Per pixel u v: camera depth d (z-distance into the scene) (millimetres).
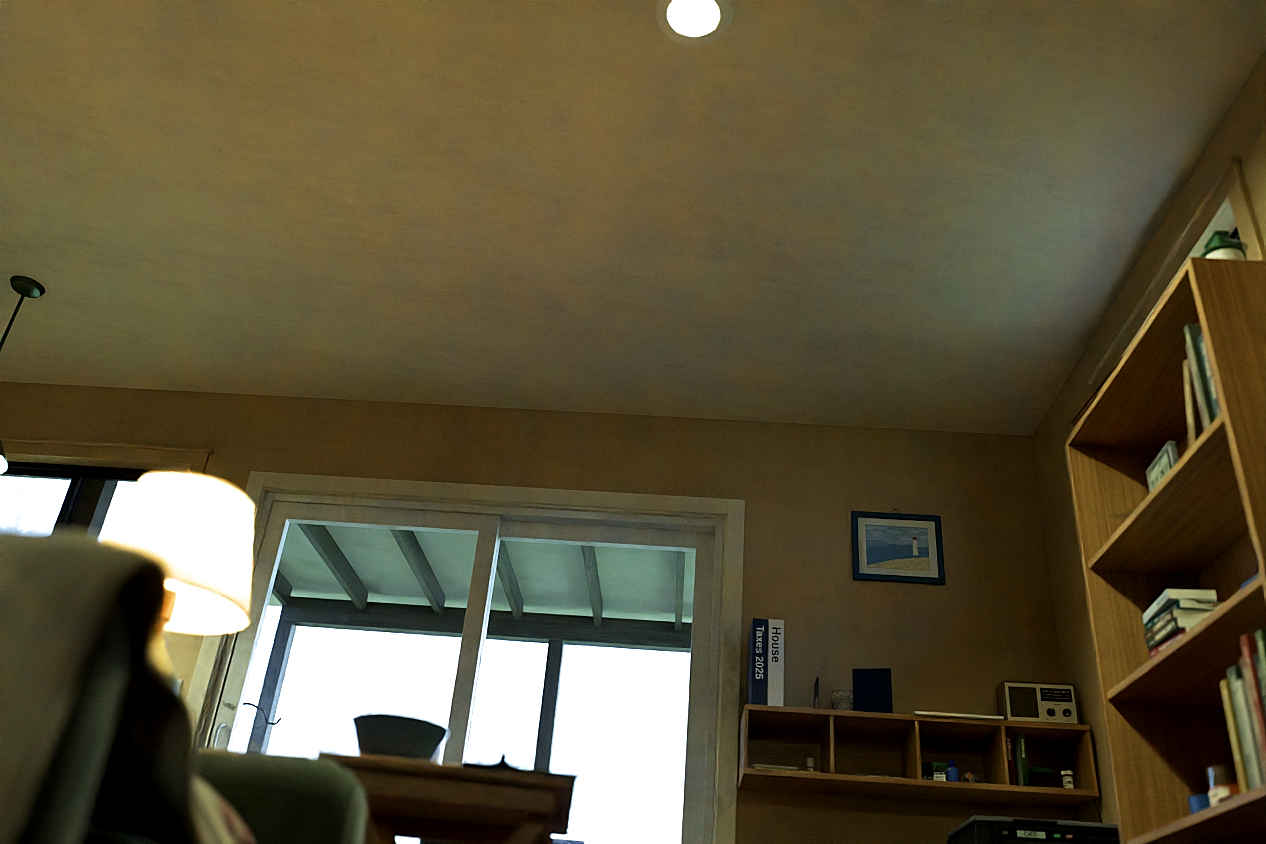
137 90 2843
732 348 3708
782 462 4034
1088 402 2762
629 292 3472
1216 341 2056
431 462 4071
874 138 2801
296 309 3700
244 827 1245
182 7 2589
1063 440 3714
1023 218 3021
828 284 3355
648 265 3342
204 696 3612
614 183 3029
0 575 735
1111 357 3274
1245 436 1947
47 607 735
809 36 2531
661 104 2756
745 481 3997
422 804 1754
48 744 703
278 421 4181
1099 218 2995
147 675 880
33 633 722
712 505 3934
